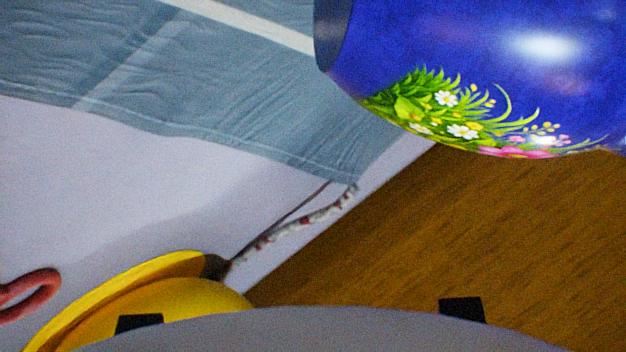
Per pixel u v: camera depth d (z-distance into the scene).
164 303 0.756
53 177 0.602
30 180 0.591
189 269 0.816
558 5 0.459
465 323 0.115
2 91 0.512
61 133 0.570
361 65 0.476
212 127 0.656
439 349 0.107
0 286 0.668
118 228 0.699
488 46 0.460
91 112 0.568
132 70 0.558
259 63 0.626
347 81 0.487
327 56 0.493
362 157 0.811
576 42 0.462
